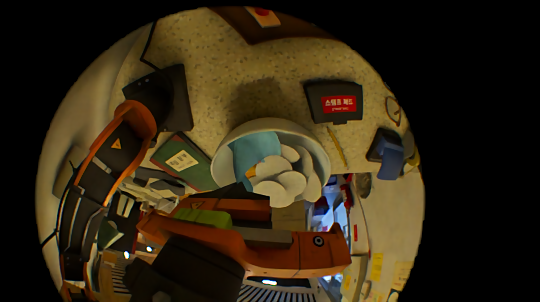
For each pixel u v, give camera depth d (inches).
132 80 2.52
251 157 5.91
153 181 19.84
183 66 2.84
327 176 5.42
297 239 2.21
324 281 81.64
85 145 3.52
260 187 9.15
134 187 20.66
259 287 128.69
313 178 6.73
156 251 120.38
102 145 2.04
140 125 4.01
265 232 2.20
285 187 8.42
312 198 7.52
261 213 2.74
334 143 5.89
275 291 112.98
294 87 3.50
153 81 3.11
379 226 14.36
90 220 2.51
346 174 36.43
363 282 12.71
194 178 15.04
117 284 42.11
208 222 2.02
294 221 50.46
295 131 3.53
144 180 19.01
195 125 7.68
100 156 2.28
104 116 4.08
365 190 21.05
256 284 133.21
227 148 8.09
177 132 8.32
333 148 6.37
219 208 3.08
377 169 4.67
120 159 3.15
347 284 22.86
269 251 2.18
